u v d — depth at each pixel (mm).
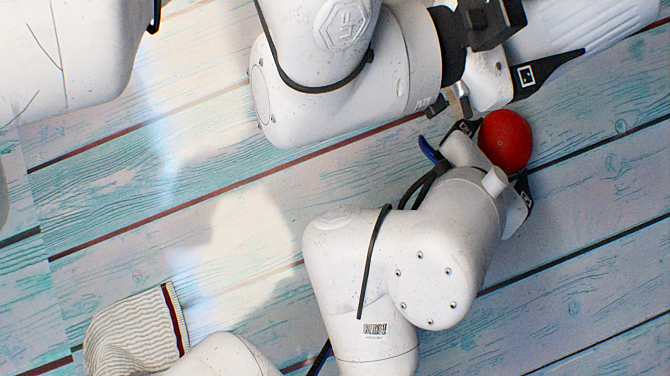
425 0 872
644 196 866
